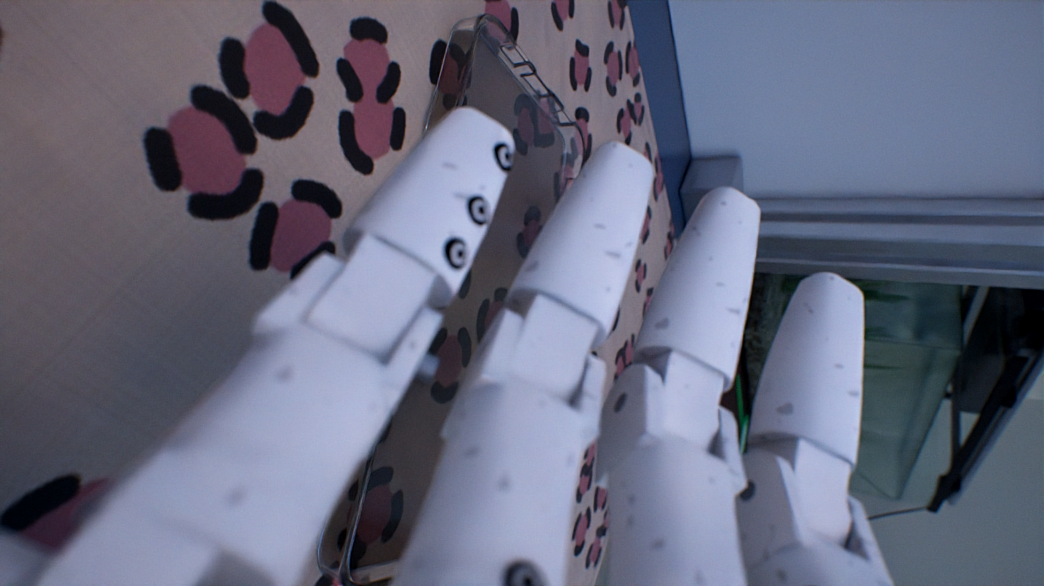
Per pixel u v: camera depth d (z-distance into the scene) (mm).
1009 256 316
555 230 70
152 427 99
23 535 84
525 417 52
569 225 70
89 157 87
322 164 125
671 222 368
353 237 58
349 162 132
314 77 121
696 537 51
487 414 51
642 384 68
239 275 111
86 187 87
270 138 113
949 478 980
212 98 102
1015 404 793
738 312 76
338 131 128
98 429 92
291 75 116
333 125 127
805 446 70
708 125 372
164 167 97
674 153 361
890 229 344
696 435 67
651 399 65
